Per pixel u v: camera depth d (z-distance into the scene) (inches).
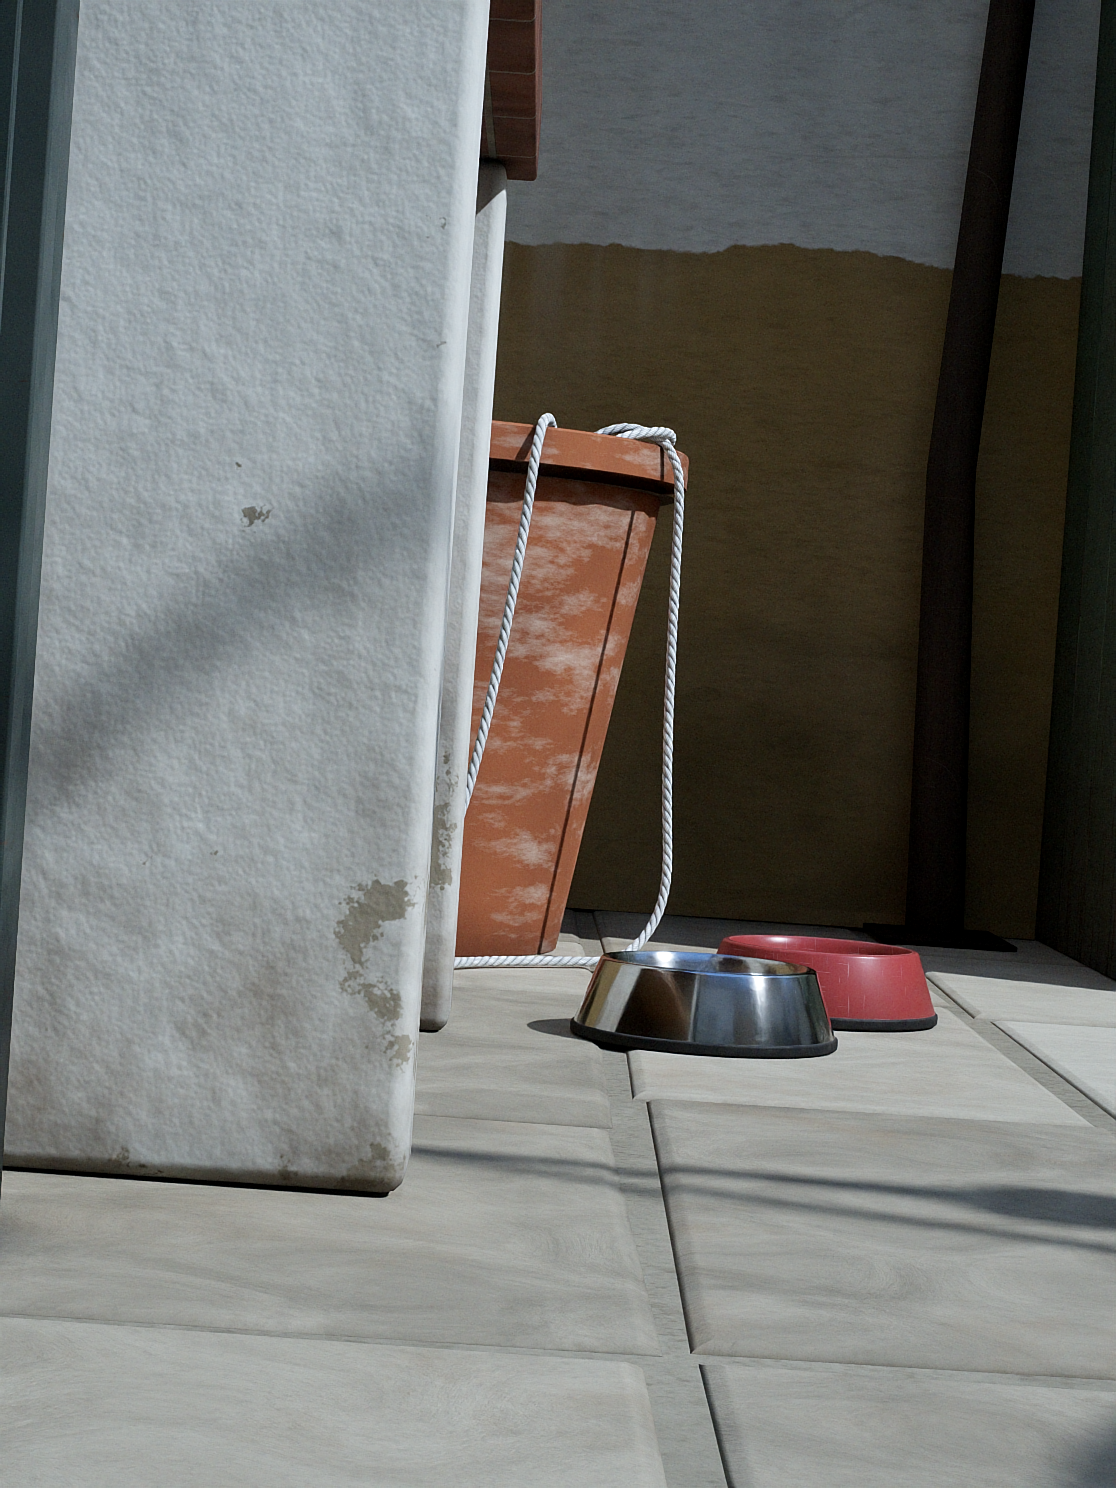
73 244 54.71
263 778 54.93
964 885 127.48
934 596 125.97
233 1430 37.57
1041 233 130.06
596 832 130.27
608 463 102.12
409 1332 44.29
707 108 129.77
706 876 130.33
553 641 103.32
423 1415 39.03
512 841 104.12
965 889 130.41
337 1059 55.04
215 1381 40.07
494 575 101.35
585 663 104.94
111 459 54.80
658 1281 49.83
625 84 129.70
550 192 129.74
